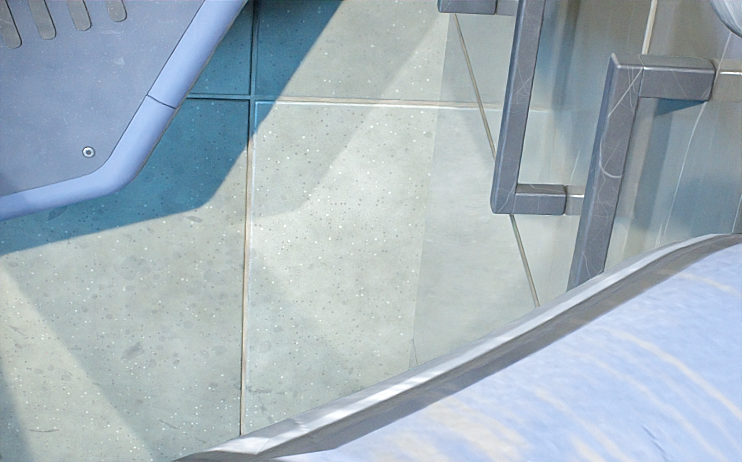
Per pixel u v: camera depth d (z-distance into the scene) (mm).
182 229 1187
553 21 668
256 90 1120
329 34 1100
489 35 832
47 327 1228
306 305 1250
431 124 1159
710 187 447
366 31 1102
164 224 1182
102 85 826
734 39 426
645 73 438
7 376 1254
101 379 1269
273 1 1077
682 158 475
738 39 423
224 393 1297
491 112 822
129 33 809
